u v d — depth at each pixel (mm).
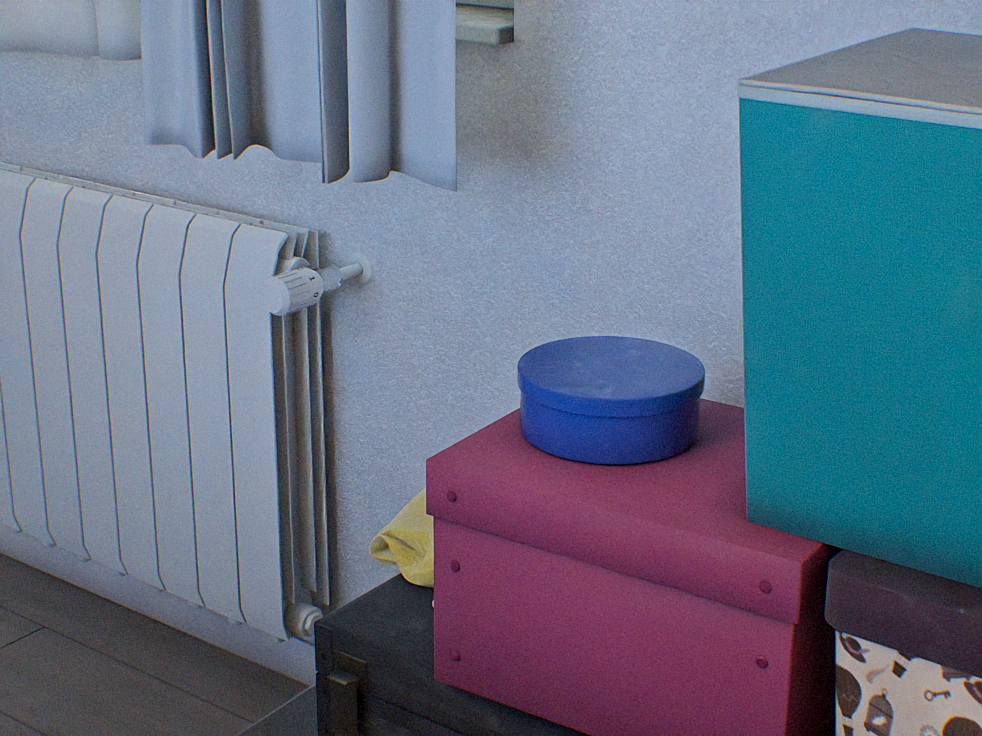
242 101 1812
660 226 1769
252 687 2328
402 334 2043
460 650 1443
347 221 2047
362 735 1572
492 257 1922
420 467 2088
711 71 1680
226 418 2106
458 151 1909
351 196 2031
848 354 1182
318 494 2175
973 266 1107
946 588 1180
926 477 1171
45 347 2300
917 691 1182
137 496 2265
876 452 1191
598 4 1740
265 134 1838
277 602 2145
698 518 1289
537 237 1874
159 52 1823
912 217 1125
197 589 2242
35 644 2439
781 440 1241
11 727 2226
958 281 1115
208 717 2253
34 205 2248
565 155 1819
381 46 1656
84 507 2348
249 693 2313
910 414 1162
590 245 1832
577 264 1850
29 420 2371
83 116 2299
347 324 2097
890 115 1120
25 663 2386
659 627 1313
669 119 1726
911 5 1534
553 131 1820
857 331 1172
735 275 1729
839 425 1204
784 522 1263
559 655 1381
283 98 1766
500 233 1905
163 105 1842
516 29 1813
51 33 2088
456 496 1389
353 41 1636
